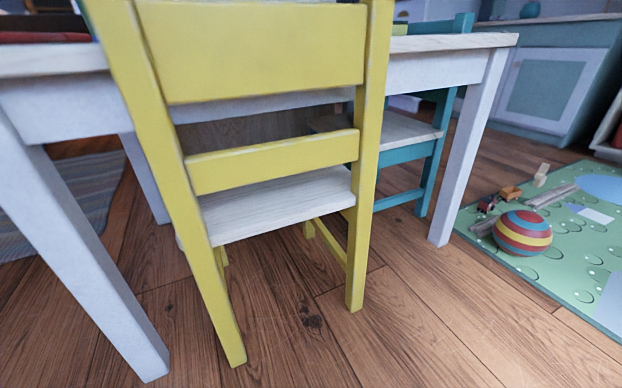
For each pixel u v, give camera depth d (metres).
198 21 0.216
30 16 1.664
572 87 1.165
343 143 0.336
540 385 0.420
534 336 0.488
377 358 0.461
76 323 0.535
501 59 0.466
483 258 0.661
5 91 0.219
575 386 0.417
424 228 0.770
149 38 0.208
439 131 0.654
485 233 0.721
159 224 0.812
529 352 0.464
